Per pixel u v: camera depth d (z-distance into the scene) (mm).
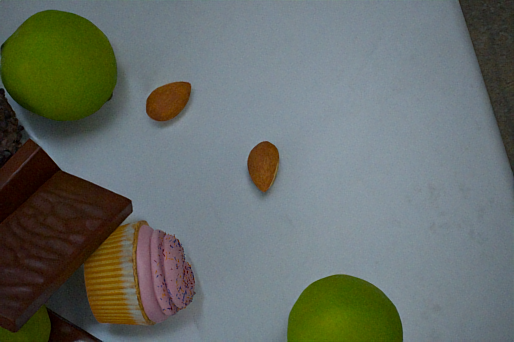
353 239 696
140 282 629
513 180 712
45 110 679
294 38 737
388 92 725
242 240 696
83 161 712
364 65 731
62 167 711
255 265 692
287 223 700
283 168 710
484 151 713
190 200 704
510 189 707
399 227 699
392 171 709
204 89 726
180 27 739
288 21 740
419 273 690
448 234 697
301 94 725
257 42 736
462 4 1708
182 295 640
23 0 745
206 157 712
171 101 707
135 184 707
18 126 679
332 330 610
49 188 661
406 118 720
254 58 733
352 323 610
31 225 636
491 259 692
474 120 720
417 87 726
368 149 714
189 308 684
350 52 734
